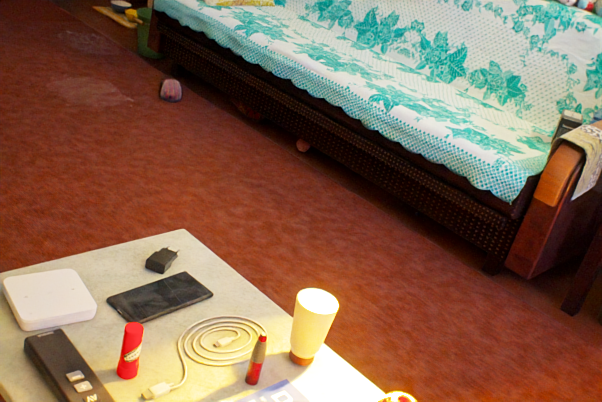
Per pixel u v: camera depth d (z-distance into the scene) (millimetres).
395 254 2498
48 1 4232
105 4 4473
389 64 3069
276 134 3233
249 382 1021
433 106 2676
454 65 3074
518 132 2632
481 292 2403
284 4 3667
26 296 1052
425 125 2475
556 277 2633
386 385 1872
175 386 981
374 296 2232
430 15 3160
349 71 2824
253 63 3003
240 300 1200
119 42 3877
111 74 3410
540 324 2310
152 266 1212
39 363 945
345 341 1997
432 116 2556
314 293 1068
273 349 1107
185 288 1179
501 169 2293
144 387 975
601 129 2288
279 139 3189
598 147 2210
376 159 2745
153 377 995
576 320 2394
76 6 4291
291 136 3253
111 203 2364
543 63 2840
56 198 2313
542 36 2848
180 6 3258
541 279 2592
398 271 2400
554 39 2818
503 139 2521
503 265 2621
